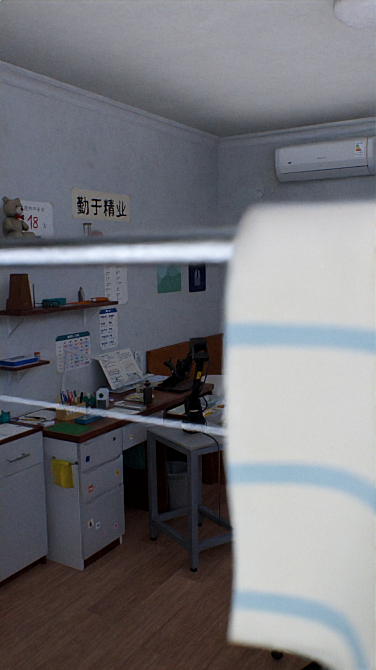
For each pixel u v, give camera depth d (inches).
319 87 148.29
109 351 165.53
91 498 124.73
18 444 118.41
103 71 132.84
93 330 159.18
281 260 13.51
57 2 96.95
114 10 100.43
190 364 134.11
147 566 126.12
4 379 133.69
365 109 171.41
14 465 117.80
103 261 17.53
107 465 128.79
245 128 193.96
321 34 112.88
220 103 162.04
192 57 124.58
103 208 160.00
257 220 14.43
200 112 171.67
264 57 125.33
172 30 109.66
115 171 163.62
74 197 150.07
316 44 118.16
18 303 128.19
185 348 195.78
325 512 14.52
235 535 15.02
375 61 129.12
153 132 178.07
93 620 107.54
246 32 111.24
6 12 100.51
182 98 156.34
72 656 97.86
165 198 185.45
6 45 115.85
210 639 101.63
